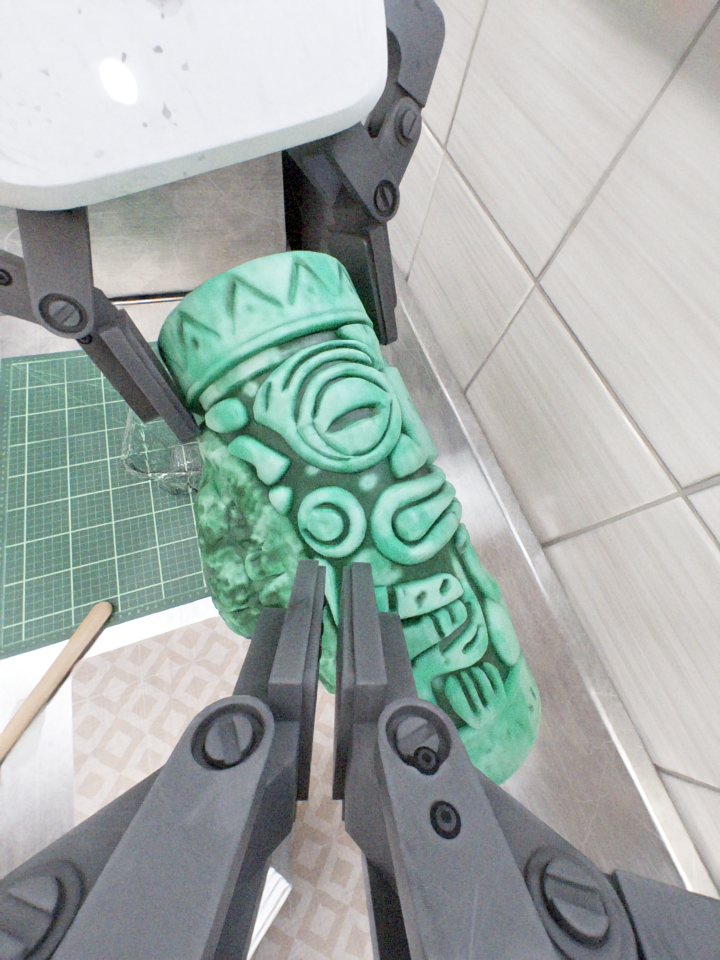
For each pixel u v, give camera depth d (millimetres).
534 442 263
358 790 51
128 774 374
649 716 225
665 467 183
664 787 222
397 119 106
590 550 237
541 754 313
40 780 362
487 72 226
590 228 188
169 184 505
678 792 218
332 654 125
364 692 55
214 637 438
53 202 69
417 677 114
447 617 115
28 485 473
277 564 117
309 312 102
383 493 111
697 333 156
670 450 177
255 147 80
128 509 482
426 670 114
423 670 114
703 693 189
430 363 337
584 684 242
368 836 52
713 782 196
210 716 50
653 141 154
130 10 61
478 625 123
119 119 66
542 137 201
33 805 354
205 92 70
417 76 105
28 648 402
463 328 310
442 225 304
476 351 301
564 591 264
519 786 367
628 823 234
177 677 415
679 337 162
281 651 59
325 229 534
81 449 505
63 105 62
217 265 628
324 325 105
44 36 58
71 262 83
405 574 115
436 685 119
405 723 52
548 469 256
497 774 120
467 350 312
